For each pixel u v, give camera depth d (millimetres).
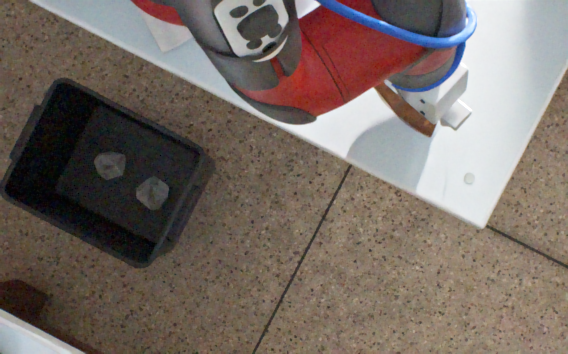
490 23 1624
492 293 2367
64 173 2409
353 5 1242
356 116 1632
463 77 1423
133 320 2402
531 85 1621
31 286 2402
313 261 2386
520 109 1621
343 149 1632
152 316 2400
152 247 2365
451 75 1400
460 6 1255
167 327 2398
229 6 1042
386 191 2381
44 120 2163
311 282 2385
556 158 2365
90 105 2375
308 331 2384
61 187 2409
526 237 2366
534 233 2365
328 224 2385
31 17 2421
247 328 2390
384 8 1230
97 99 2180
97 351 2230
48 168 2320
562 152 2365
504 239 2368
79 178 2407
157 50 1646
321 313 2383
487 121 1623
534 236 2365
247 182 2394
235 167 2396
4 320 1652
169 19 1619
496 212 2369
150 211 2399
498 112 1622
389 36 1236
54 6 1654
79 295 2408
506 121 1621
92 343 2405
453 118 1490
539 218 2365
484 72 1624
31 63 2419
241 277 2392
